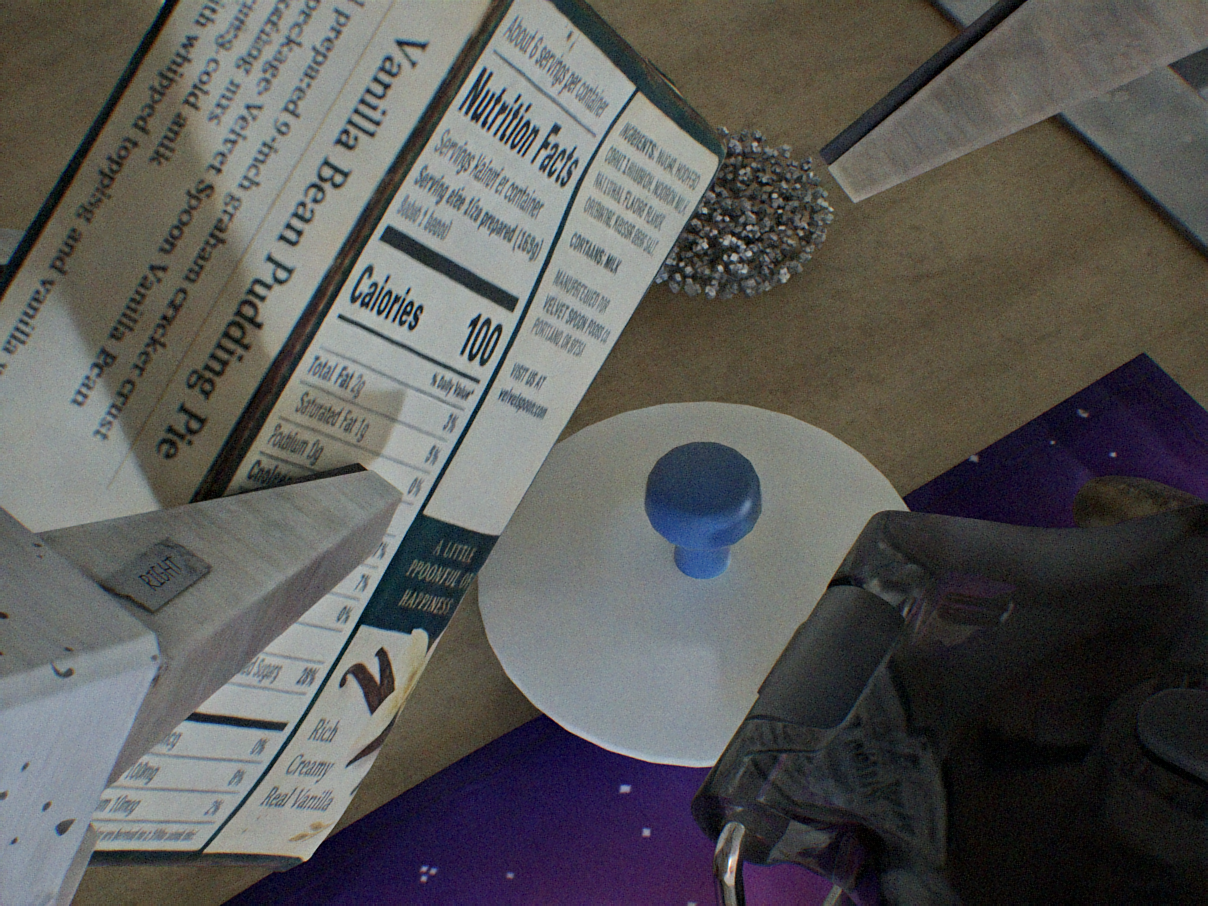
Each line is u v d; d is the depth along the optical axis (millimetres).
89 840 240
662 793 611
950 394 673
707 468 611
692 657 613
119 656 224
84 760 227
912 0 746
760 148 697
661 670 613
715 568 623
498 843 604
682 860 602
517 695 626
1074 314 687
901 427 668
